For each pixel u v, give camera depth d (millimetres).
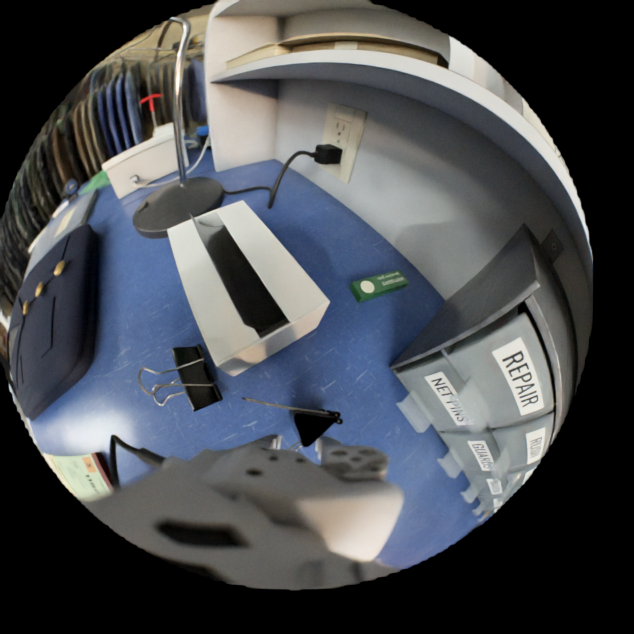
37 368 63
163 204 225
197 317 119
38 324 89
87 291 148
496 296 69
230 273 149
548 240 59
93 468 55
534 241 76
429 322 183
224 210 180
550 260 62
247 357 124
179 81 108
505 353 55
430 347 110
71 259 145
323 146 219
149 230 211
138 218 221
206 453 51
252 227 168
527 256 53
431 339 124
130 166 251
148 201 238
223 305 125
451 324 110
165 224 215
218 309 123
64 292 120
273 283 137
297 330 142
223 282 121
